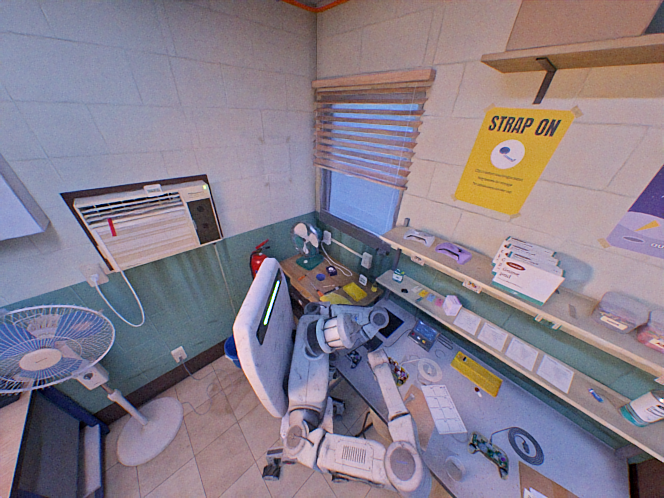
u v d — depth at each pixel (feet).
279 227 6.063
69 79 2.754
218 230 4.609
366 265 5.666
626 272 2.524
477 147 3.172
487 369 4.140
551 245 2.939
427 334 4.492
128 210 3.715
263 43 3.983
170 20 3.111
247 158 4.678
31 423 3.392
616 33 1.639
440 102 3.323
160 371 5.471
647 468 2.863
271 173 5.208
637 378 2.752
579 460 3.051
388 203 5.029
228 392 5.853
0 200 2.509
